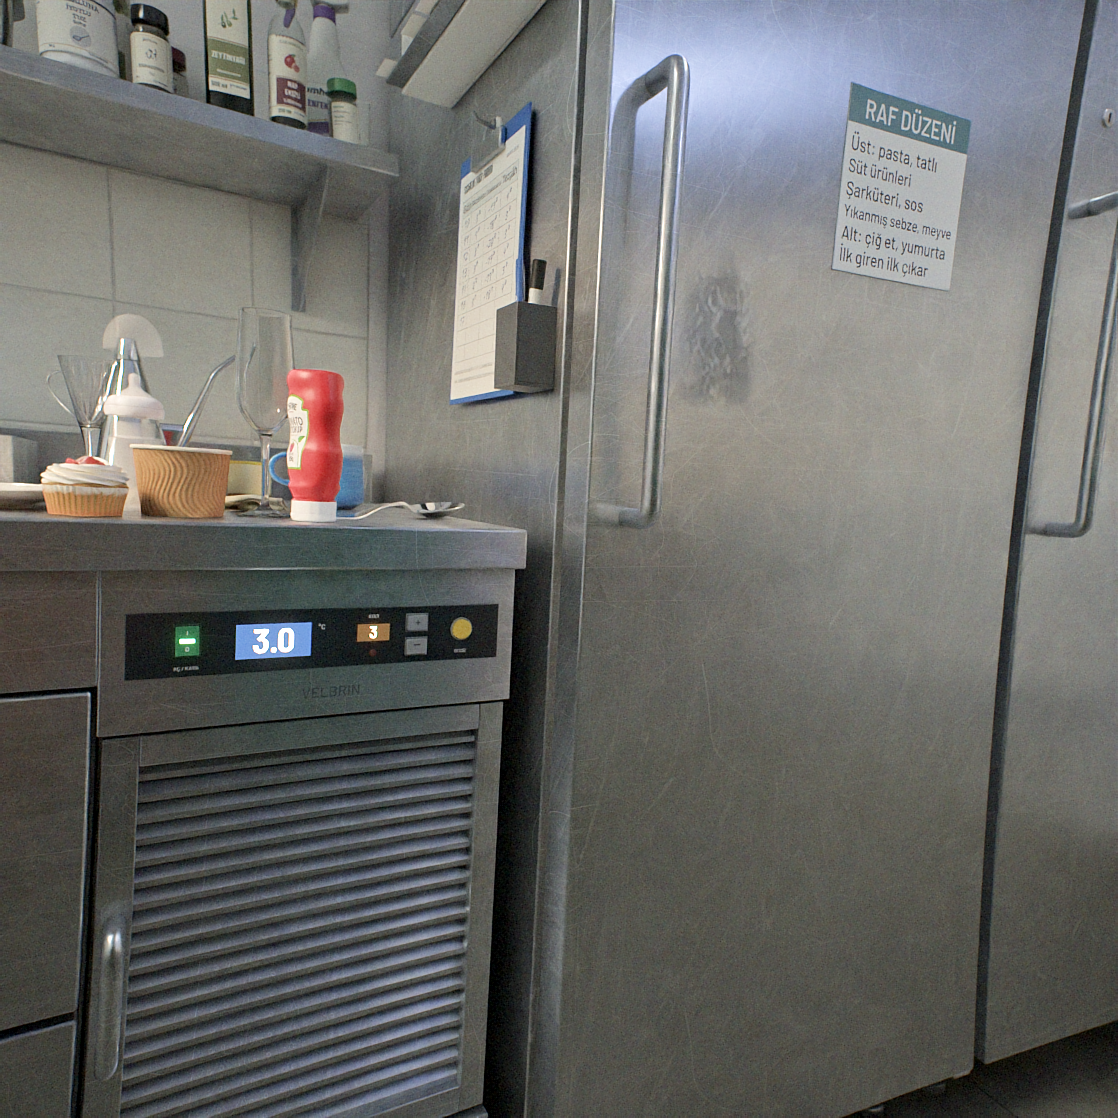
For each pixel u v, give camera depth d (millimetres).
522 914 1016
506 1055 1053
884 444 1076
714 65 901
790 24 940
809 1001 1110
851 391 1040
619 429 894
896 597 1115
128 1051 849
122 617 779
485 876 990
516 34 1031
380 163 1271
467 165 1159
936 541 1138
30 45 1298
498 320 963
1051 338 1196
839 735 1092
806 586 1041
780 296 974
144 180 1372
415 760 947
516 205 1007
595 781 925
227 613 817
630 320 886
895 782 1148
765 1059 1083
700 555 961
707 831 1006
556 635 959
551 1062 952
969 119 1078
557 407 939
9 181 1298
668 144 828
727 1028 1049
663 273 837
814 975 1110
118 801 804
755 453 982
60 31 1106
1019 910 1293
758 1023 1072
